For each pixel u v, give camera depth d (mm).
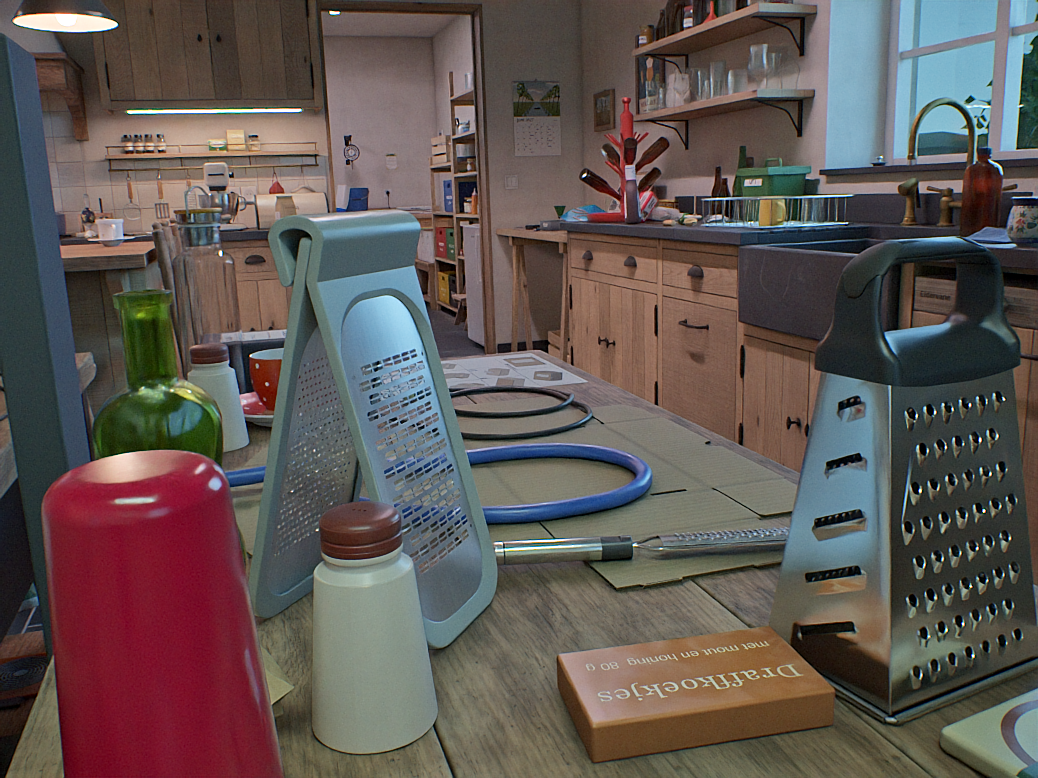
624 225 3678
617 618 549
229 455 933
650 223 3703
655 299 3548
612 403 1101
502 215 5631
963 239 452
